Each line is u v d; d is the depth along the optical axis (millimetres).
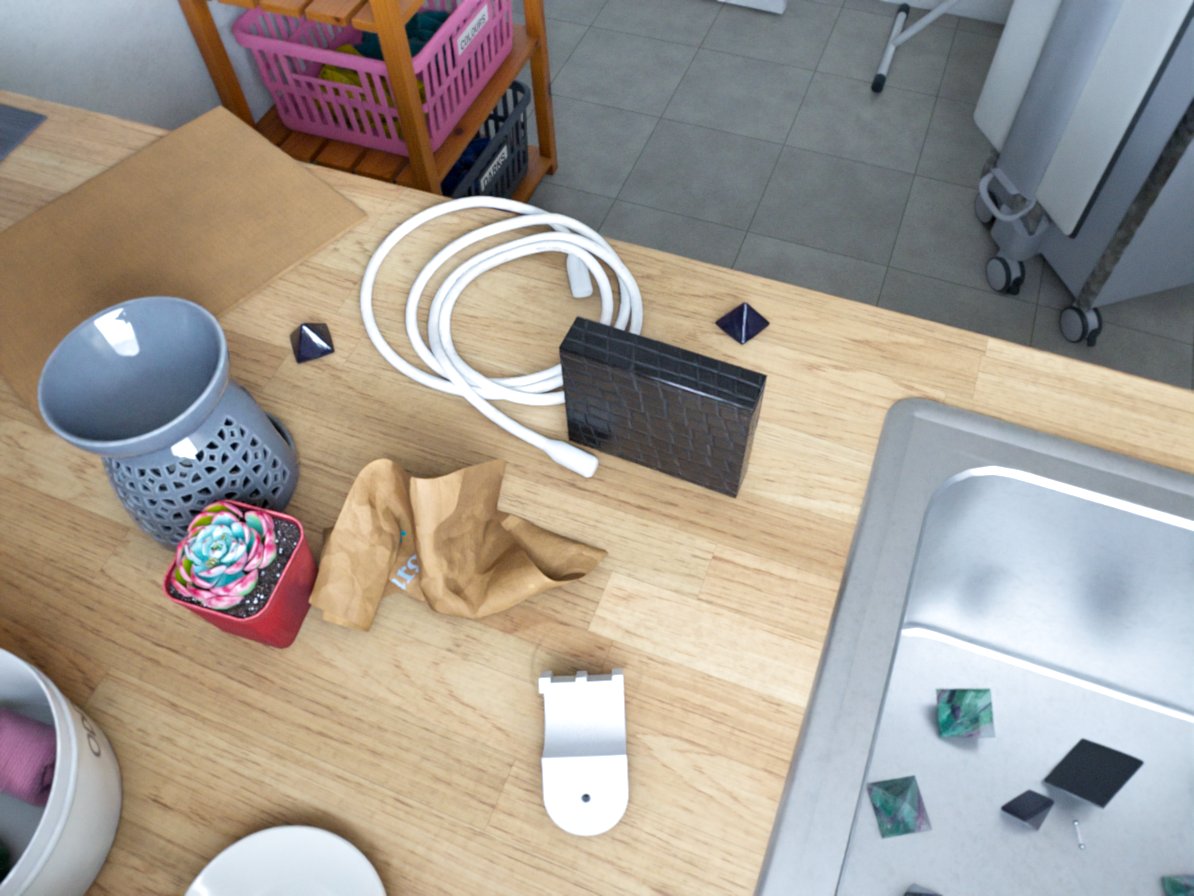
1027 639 696
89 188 736
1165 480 551
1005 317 1790
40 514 571
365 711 495
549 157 2021
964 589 676
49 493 579
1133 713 693
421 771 476
